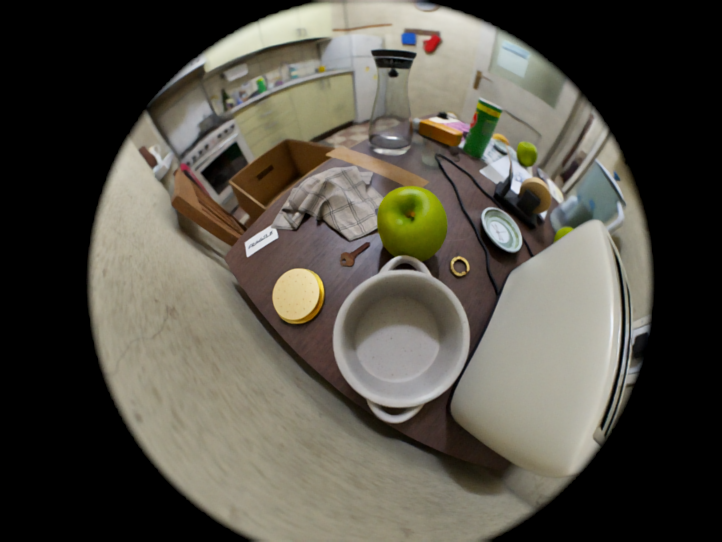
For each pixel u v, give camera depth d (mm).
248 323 223
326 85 989
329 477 70
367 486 75
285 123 1090
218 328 142
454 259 241
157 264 89
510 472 109
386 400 130
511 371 105
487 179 319
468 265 237
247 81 588
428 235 167
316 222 275
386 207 179
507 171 340
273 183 646
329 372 201
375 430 195
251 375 130
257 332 225
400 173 313
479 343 189
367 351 195
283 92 782
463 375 175
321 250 257
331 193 254
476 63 357
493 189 306
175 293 102
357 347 196
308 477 61
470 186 305
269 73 672
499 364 127
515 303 160
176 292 105
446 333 181
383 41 623
